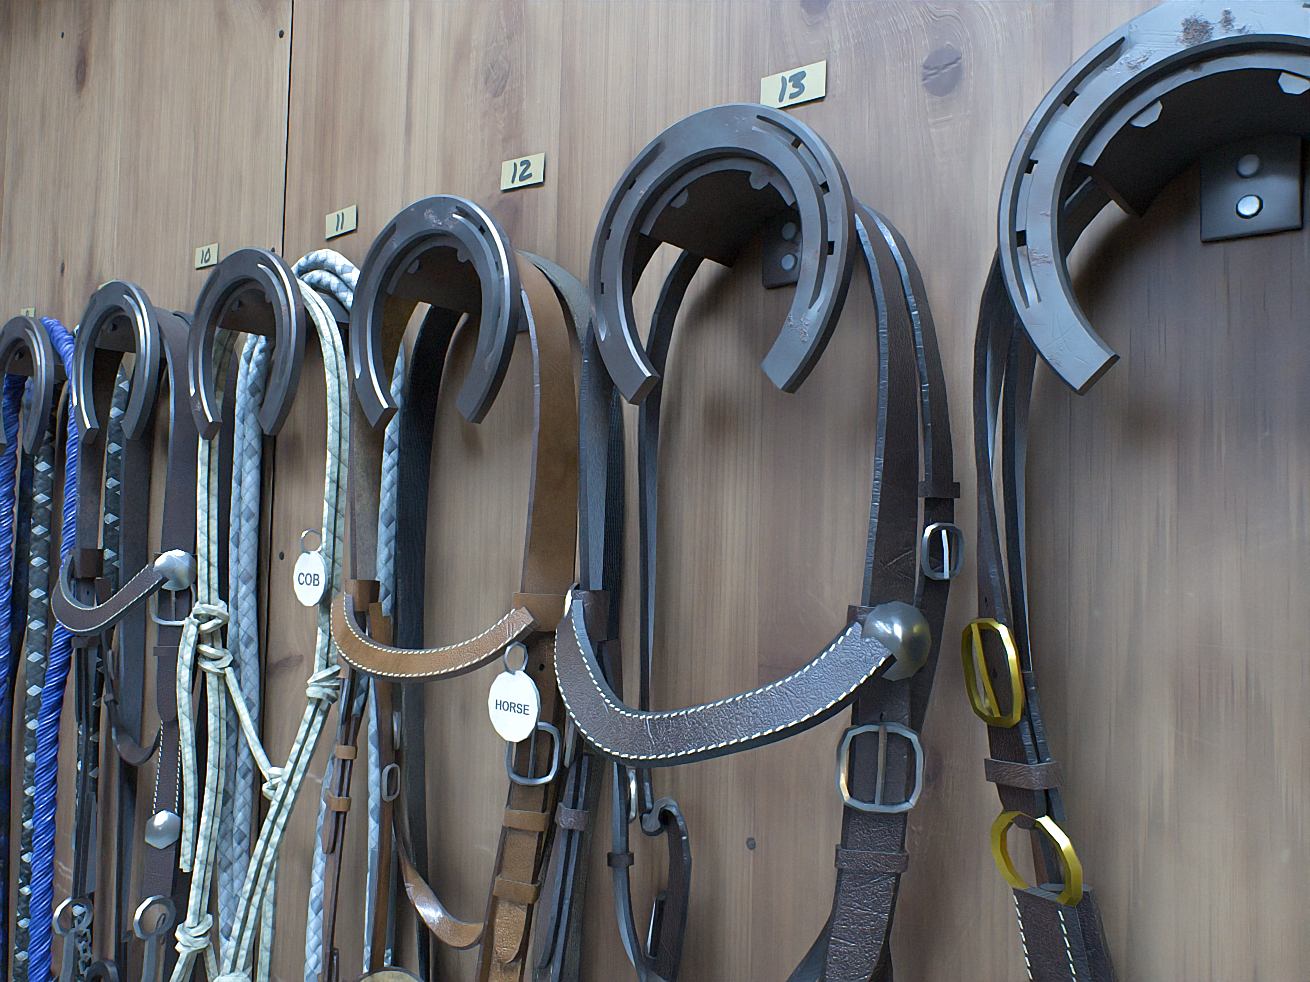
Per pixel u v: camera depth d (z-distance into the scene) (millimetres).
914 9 424
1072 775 369
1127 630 360
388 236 529
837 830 426
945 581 384
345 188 674
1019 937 378
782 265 449
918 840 404
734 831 458
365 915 591
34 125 1016
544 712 467
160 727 720
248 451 694
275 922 628
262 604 711
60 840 894
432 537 600
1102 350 303
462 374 591
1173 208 357
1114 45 306
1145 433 359
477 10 599
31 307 997
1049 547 378
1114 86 304
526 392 557
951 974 393
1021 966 377
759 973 446
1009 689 333
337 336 596
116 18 909
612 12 531
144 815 802
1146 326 361
